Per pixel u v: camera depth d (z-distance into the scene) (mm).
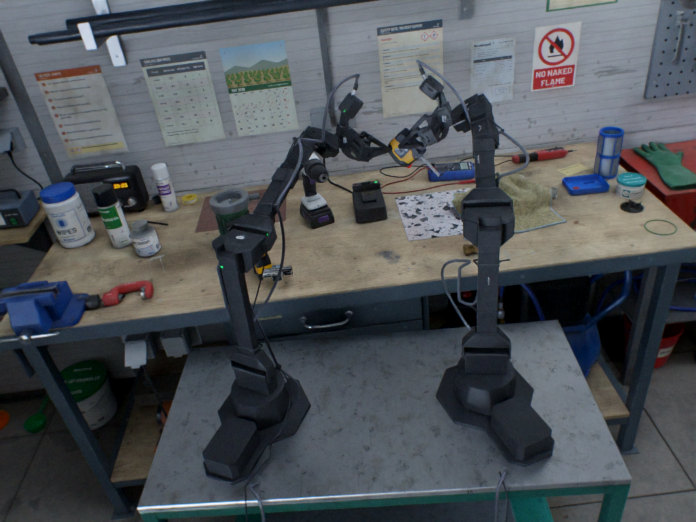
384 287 1493
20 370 2494
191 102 1894
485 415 1244
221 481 1189
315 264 1607
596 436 1179
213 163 2021
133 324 1504
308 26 1789
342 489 1144
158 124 1931
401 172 2029
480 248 1106
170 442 1291
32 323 1404
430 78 1309
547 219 1655
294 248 1689
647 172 1906
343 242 1686
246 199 1639
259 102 1909
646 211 1642
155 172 1893
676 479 1907
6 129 1892
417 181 1958
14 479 2212
